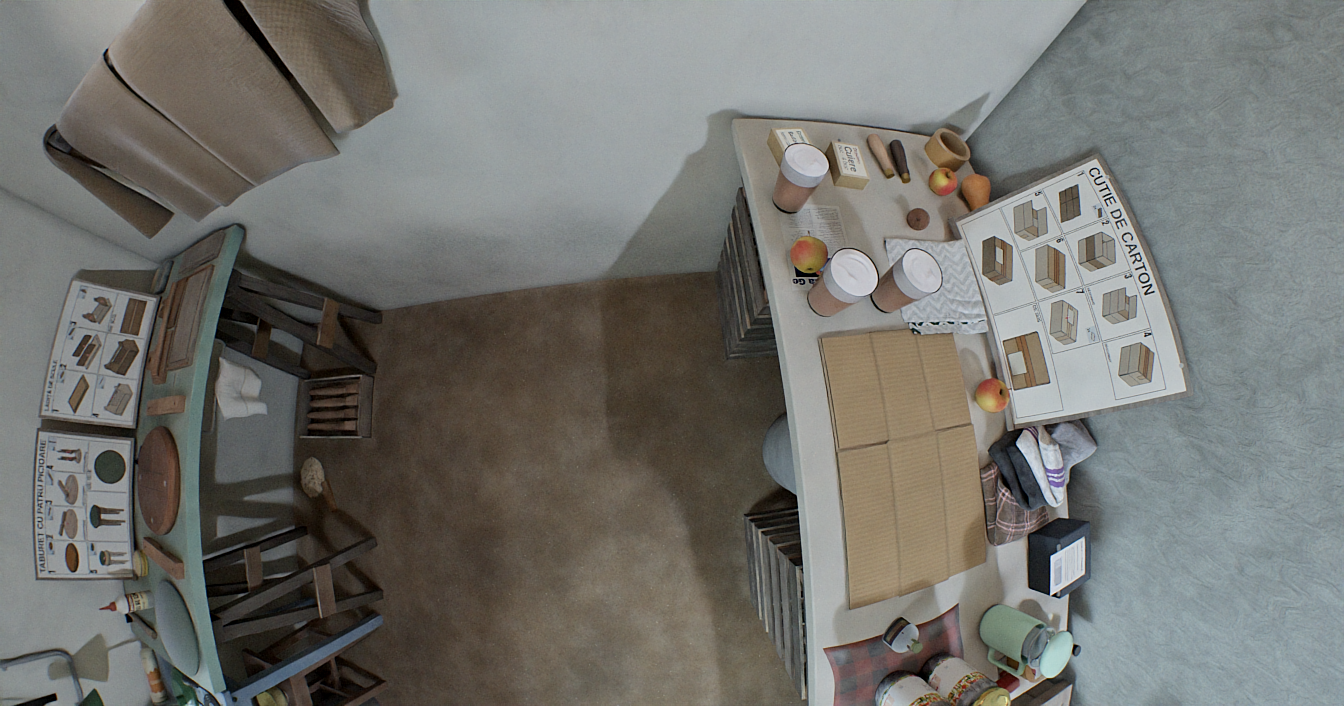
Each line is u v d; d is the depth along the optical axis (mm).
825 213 591
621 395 1286
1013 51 411
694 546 1161
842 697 393
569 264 1237
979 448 492
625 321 1354
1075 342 399
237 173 378
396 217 804
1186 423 260
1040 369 450
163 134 222
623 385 1295
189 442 436
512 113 586
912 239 585
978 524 453
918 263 441
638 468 1225
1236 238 161
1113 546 364
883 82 553
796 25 452
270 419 1077
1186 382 243
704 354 1328
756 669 1040
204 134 270
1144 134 263
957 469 477
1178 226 250
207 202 392
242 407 603
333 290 1091
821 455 490
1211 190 183
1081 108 361
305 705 578
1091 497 433
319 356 1296
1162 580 250
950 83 526
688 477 1220
